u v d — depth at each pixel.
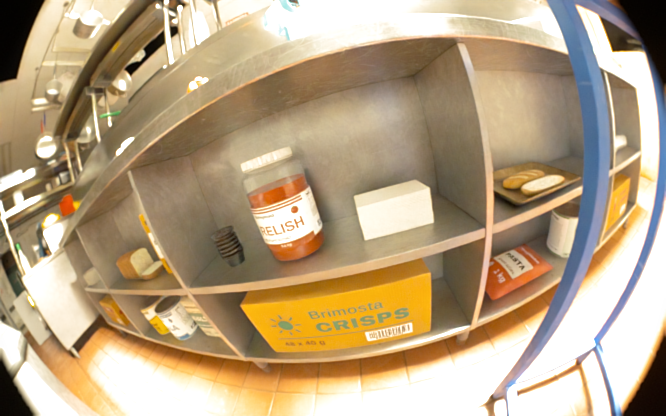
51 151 0.538
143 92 0.507
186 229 0.523
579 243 0.124
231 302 0.625
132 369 0.609
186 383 0.590
